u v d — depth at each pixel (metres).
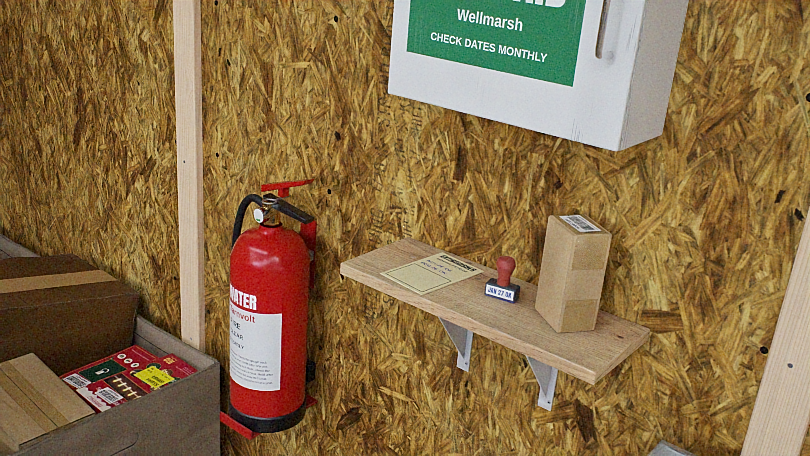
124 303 1.908
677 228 1.085
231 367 1.538
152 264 1.938
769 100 0.973
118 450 1.647
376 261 1.283
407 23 1.118
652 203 1.099
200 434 1.811
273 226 1.454
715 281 1.069
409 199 1.373
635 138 1.000
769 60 0.963
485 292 1.196
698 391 1.123
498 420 1.366
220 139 1.658
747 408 1.084
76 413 1.563
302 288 1.477
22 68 2.109
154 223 1.889
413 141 1.337
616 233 1.144
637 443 1.205
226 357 1.834
